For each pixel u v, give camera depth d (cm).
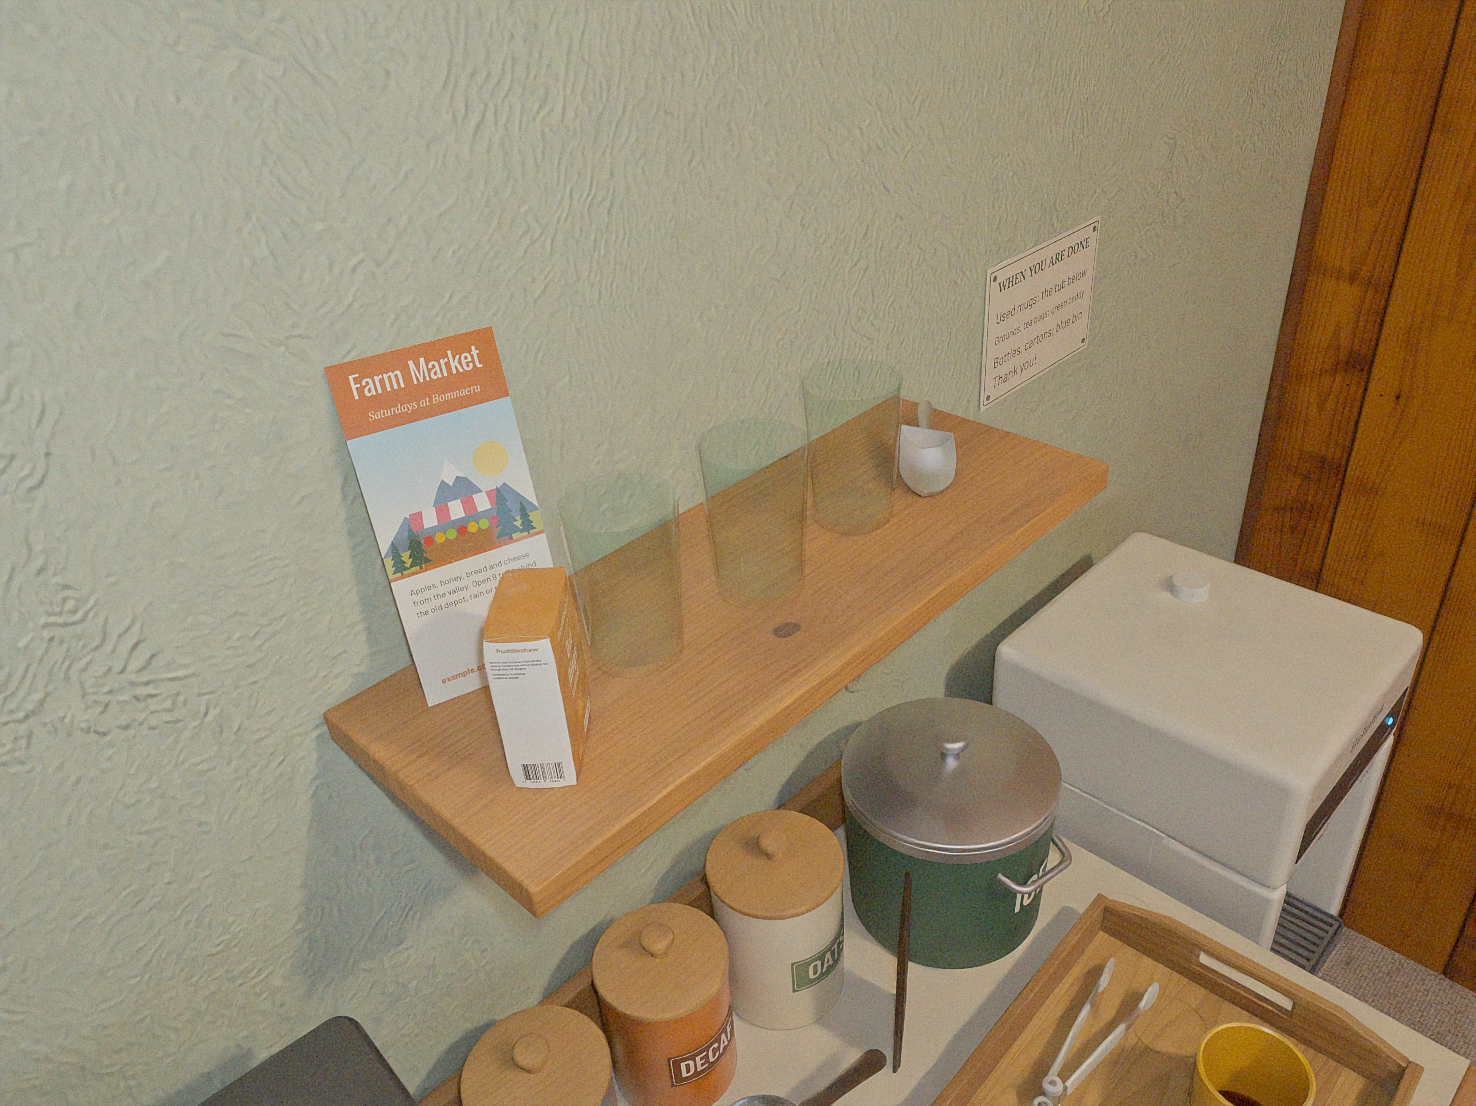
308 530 67.6
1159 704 113.8
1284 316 173.0
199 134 56.1
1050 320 122.1
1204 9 123.9
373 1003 84.7
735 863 98.7
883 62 89.9
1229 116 137.3
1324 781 107.5
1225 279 152.8
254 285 60.5
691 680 72.4
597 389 80.0
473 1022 93.5
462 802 64.6
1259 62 138.1
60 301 54.2
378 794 78.2
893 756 105.5
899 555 82.9
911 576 80.5
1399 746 191.7
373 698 73.0
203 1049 75.0
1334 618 123.6
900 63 91.4
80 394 56.2
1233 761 108.1
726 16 77.1
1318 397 176.4
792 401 96.0
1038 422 128.8
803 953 97.6
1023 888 97.7
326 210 61.9
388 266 65.6
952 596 80.7
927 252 102.5
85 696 61.4
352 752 71.0
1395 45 149.9
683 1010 89.0
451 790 65.4
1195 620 124.9
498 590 63.5
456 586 70.9
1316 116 156.4
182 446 60.6
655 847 103.6
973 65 98.2
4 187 51.0
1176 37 121.6
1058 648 122.3
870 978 106.9
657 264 80.1
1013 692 124.6
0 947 62.8
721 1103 97.5
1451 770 187.1
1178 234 138.0
